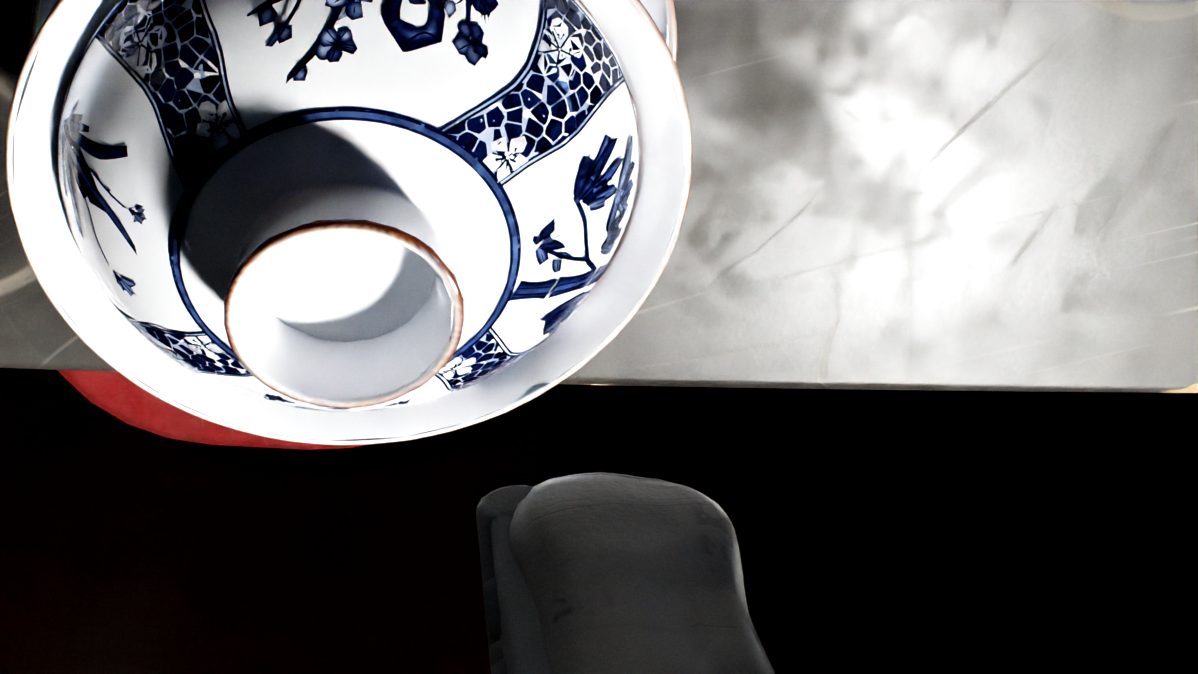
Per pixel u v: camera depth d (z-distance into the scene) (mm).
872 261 264
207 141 142
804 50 224
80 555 931
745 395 1222
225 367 168
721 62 224
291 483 1035
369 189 146
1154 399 1333
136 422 652
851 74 230
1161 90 242
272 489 1028
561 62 153
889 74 231
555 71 152
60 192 164
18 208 159
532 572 55
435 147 147
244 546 976
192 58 140
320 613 931
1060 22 227
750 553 1049
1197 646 1042
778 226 253
